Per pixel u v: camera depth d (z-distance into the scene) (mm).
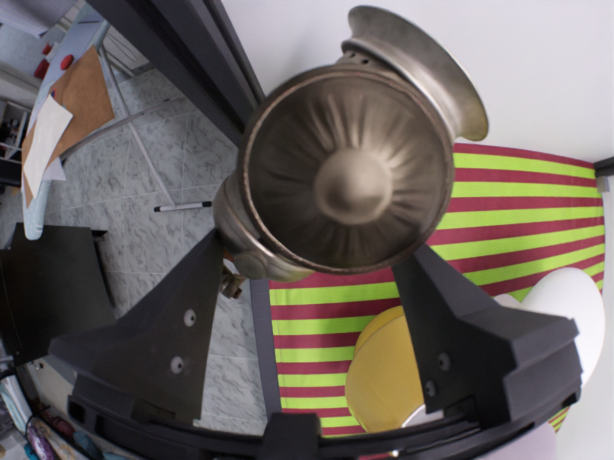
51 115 346
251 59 168
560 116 189
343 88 53
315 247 70
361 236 65
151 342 62
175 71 117
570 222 330
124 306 1279
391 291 365
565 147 284
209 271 98
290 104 56
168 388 65
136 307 70
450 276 69
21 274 576
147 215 1272
